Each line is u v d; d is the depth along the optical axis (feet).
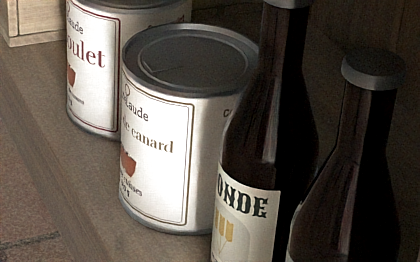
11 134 3.390
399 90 3.003
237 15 3.399
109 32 2.577
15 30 3.098
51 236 3.007
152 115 2.289
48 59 3.080
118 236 2.417
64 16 3.142
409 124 2.908
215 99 2.247
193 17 3.341
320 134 2.836
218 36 2.477
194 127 2.277
